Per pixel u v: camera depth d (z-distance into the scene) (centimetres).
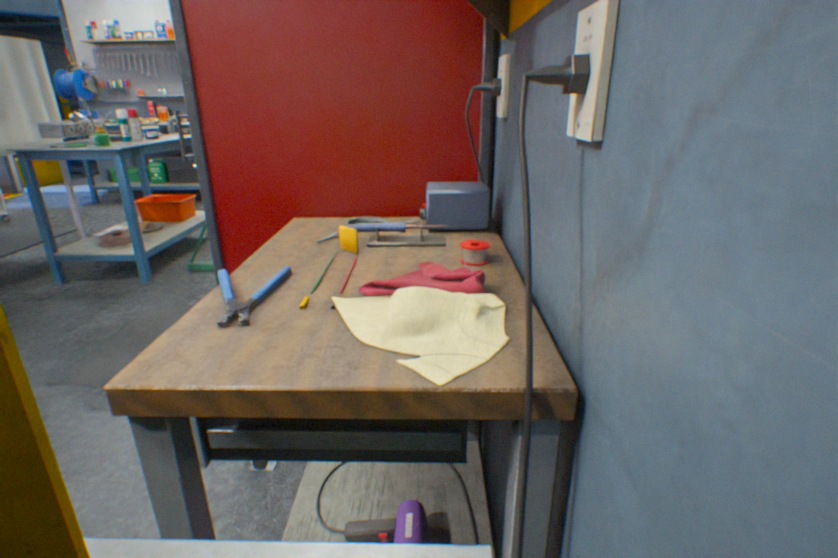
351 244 91.9
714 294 27.1
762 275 23.2
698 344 28.8
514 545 57.7
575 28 52.9
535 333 60.1
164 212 384.5
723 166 26.3
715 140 27.0
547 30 65.4
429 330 59.8
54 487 16.1
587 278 49.0
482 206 102.5
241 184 122.5
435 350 55.7
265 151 119.4
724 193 26.2
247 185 122.6
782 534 21.9
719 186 26.7
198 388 50.0
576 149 52.6
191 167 564.8
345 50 110.6
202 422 66.3
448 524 110.7
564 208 57.3
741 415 24.8
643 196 36.1
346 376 51.4
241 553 31.4
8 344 14.3
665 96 32.7
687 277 30.0
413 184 121.1
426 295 64.3
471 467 127.6
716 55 26.9
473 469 126.9
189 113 115.7
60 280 316.6
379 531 104.4
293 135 117.8
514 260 91.0
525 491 50.9
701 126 28.4
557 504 60.5
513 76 91.8
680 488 30.8
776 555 22.3
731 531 25.6
